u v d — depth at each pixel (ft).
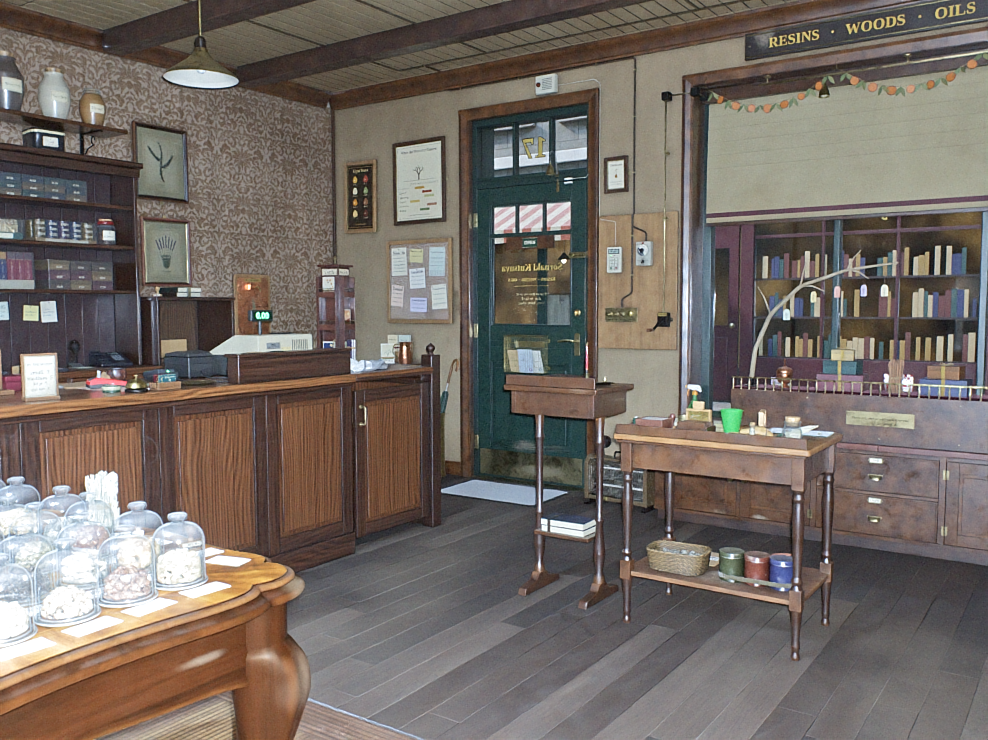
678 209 17.763
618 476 17.989
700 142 17.810
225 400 12.389
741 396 15.803
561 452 19.857
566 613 11.740
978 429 13.673
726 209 17.692
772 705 9.022
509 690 9.399
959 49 14.975
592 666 10.011
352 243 22.961
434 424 16.210
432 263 21.415
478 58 19.556
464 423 21.127
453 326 21.224
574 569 13.702
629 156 18.308
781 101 16.346
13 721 3.982
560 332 19.673
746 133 17.403
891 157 15.890
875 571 13.556
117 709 4.455
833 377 14.986
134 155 18.323
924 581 13.058
